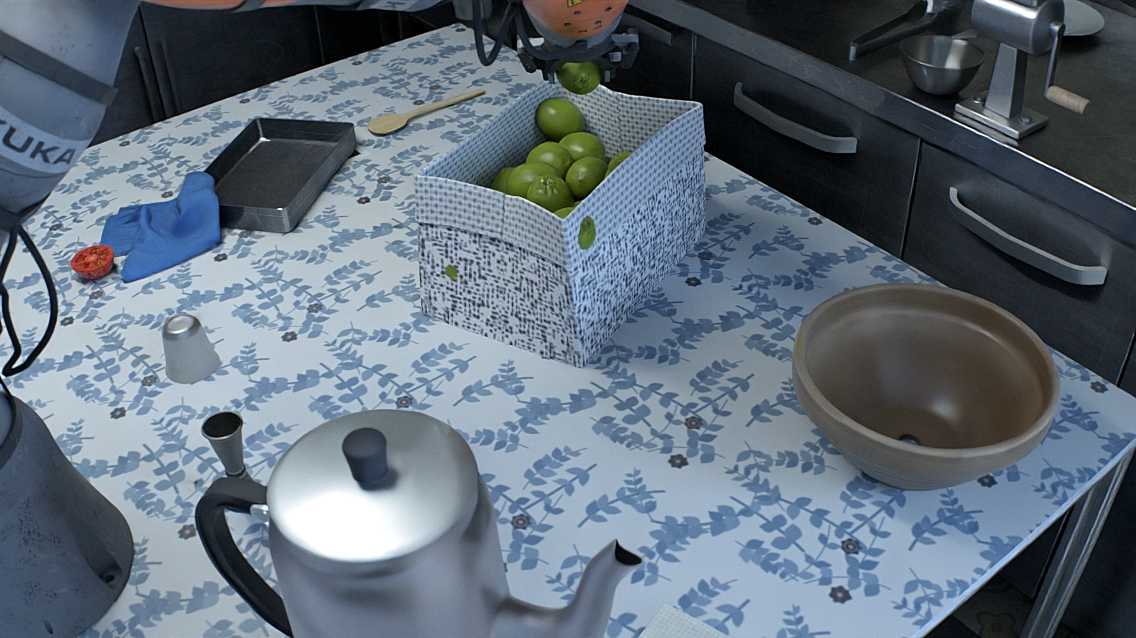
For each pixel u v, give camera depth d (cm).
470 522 79.9
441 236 132.7
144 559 108.8
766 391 126.0
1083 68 157.3
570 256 121.6
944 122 145.3
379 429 84.5
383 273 148.7
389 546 75.2
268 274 149.9
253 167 174.5
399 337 137.2
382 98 193.4
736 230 153.6
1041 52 133.5
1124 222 126.7
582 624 82.5
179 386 131.2
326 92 196.9
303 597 78.1
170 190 170.7
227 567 93.0
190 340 129.3
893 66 158.1
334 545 75.4
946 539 106.5
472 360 132.9
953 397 119.4
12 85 73.9
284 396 128.9
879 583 102.6
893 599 101.0
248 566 95.0
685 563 106.2
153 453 121.7
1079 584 158.0
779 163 180.7
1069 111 145.5
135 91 253.6
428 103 190.7
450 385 129.3
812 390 106.6
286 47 272.7
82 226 163.4
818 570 104.5
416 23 288.0
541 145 143.7
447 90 194.6
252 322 141.1
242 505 87.1
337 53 282.8
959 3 174.1
